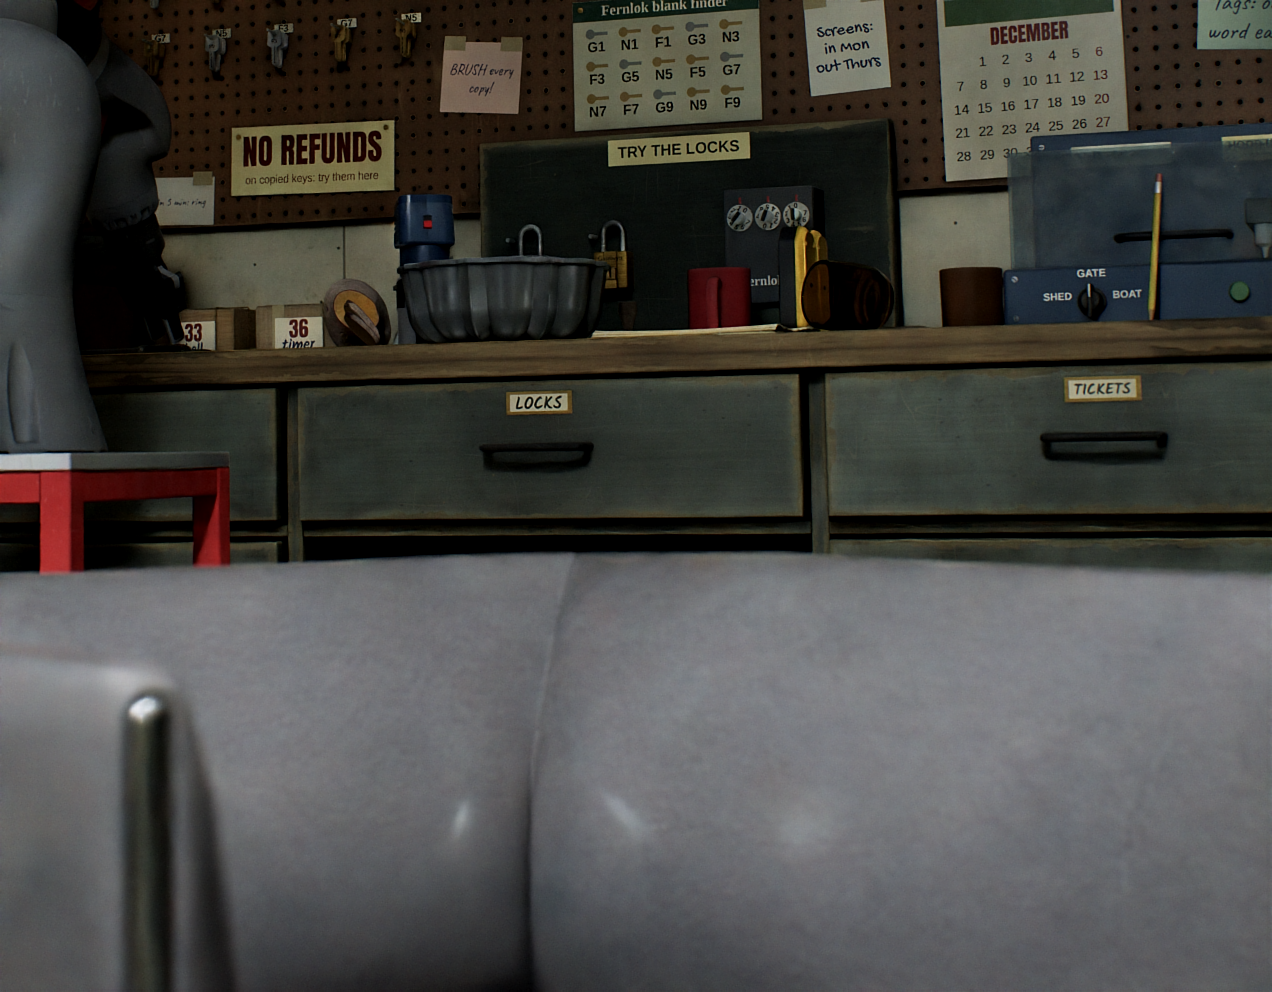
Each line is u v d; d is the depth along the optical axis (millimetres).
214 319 3538
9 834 874
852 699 1351
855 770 1322
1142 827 1216
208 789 852
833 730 1346
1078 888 1228
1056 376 2702
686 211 3422
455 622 1592
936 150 3365
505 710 1561
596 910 1441
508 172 3517
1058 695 1269
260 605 1528
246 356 3031
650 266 3433
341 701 1485
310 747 1451
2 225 2544
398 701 1508
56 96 2567
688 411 2841
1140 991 1206
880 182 3332
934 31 3380
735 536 3404
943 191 3377
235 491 3029
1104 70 3293
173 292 3358
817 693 1371
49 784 852
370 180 3646
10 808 875
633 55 3523
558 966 1473
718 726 1408
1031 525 2719
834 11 3430
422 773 1485
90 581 1512
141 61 3799
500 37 3599
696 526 2849
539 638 1626
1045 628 1309
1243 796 1196
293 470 3029
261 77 3726
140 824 825
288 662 1490
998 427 2719
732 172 3404
